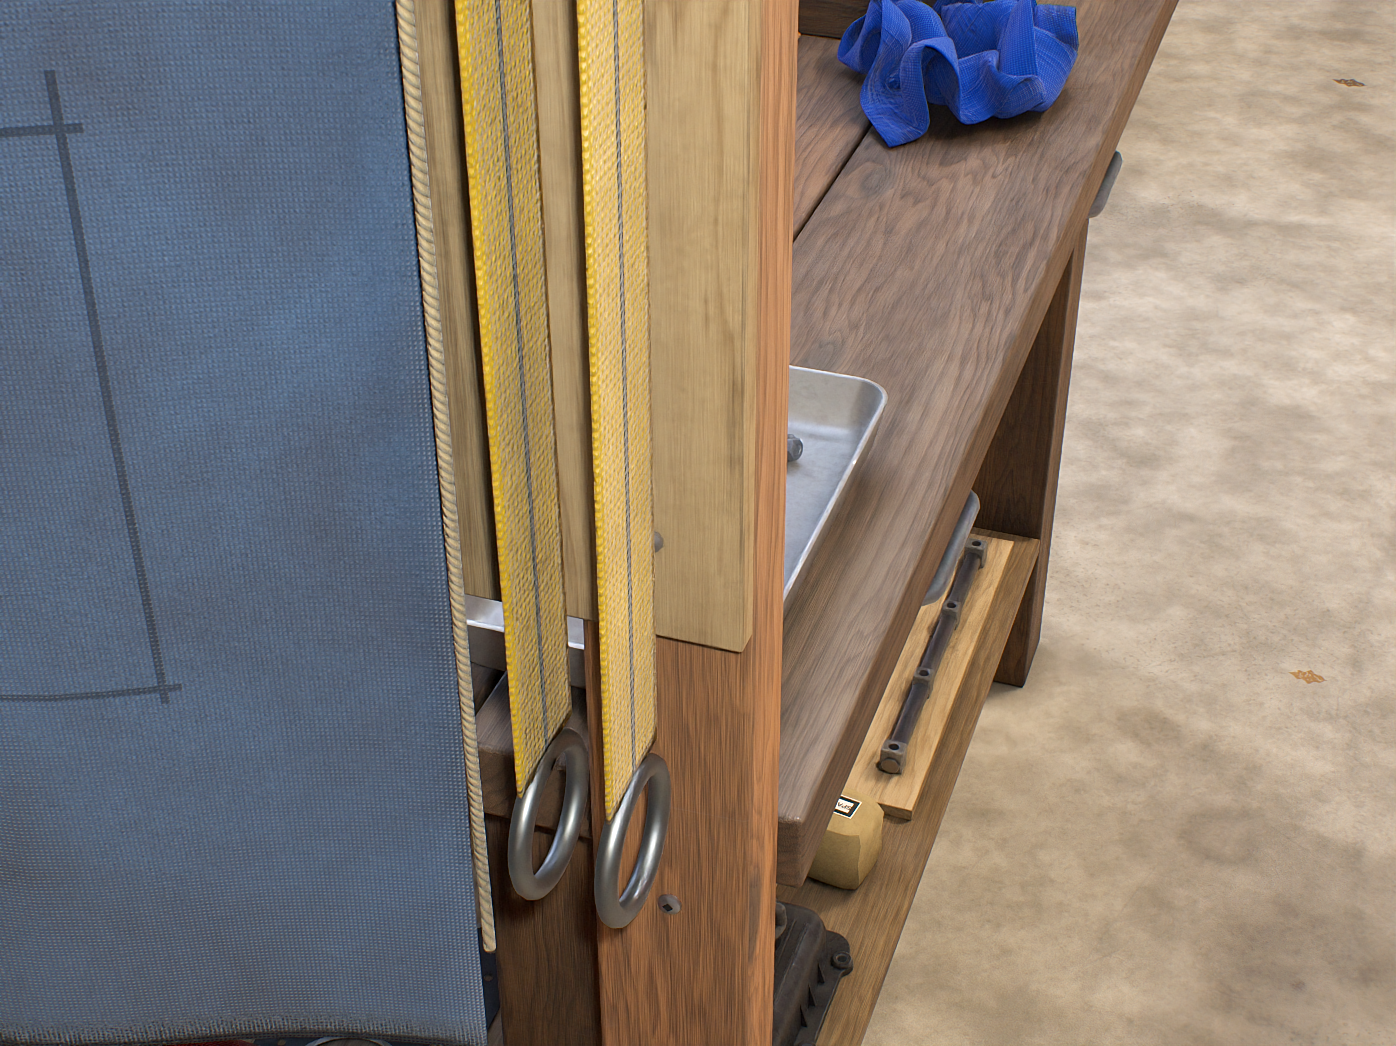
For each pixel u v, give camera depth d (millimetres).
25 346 569
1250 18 3809
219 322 577
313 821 683
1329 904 1940
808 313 1123
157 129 547
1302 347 2805
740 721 718
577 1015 983
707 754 732
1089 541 2429
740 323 612
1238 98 3504
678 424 640
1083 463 2568
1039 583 2157
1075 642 2270
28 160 543
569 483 668
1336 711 2172
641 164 562
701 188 591
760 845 767
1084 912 1932
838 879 1665
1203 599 2335
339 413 598
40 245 555
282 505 613
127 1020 727
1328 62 3634
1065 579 2367
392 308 582
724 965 791
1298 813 2043
